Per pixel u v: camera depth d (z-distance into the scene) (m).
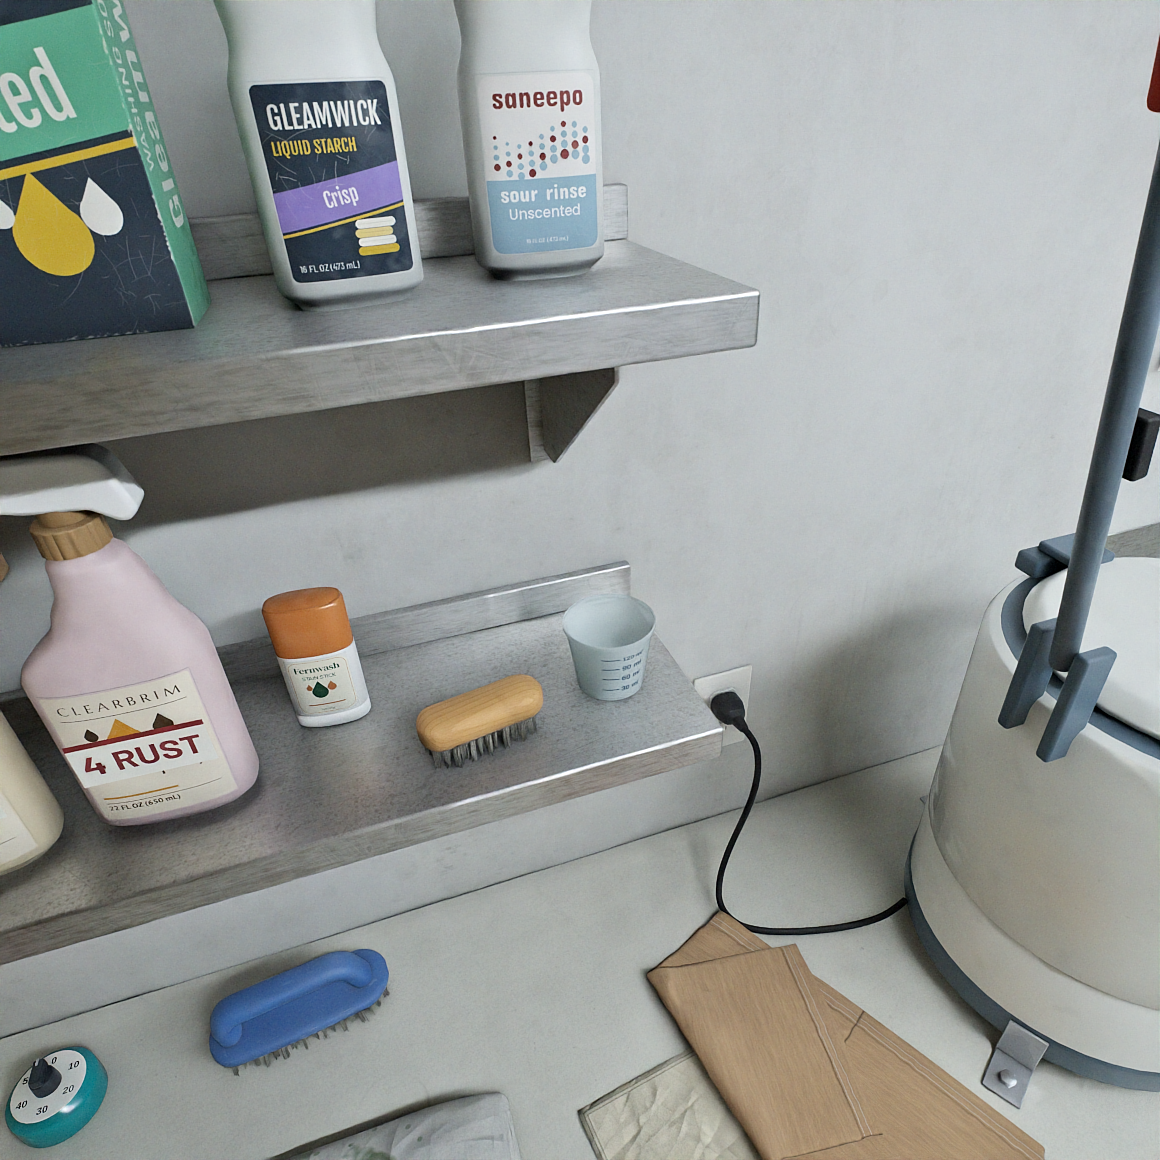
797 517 0.740
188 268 0.371
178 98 0.429
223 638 0.609
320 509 0.580
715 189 0.552
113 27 0.315
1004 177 0.623
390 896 0.832
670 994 0.740
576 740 0.551
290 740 0.563
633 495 0.666
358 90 0.339
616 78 0.495
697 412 0.643
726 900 0.844
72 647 0.420
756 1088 0.671
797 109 0.542
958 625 0.911
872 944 0.794
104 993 0.769
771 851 0.896
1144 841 0.525
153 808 0.487
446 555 0.636
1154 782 0.503
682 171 0.538
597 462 0.637
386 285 0.383
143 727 0.454
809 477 0.719
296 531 0.583
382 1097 0.691
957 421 0.743
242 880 0.479
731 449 0.674
